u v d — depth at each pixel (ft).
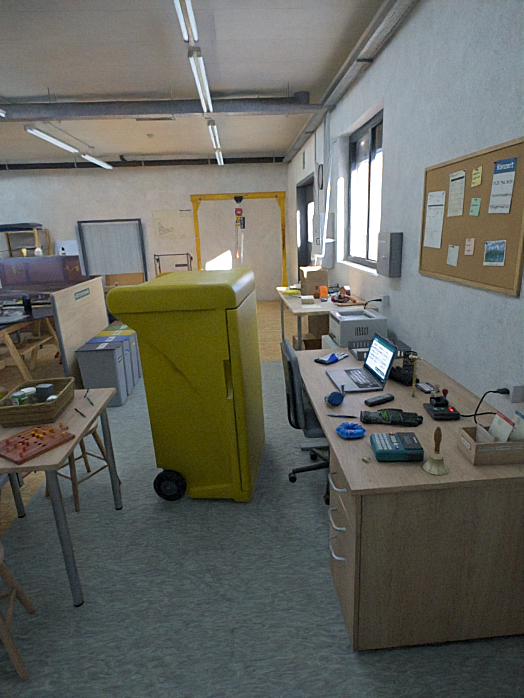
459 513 4.656
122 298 7.148
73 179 27.554
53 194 27.720
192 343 7.320
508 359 5.821
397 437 5.133
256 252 29.733
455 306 7.175
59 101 15.648
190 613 5.831
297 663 5.103
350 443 5.364
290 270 29.852
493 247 5.939
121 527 7.597
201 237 29.173
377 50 10.016
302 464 9.365
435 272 7.748
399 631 5.089
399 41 8.834
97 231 15.752
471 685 4.782
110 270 16.185
